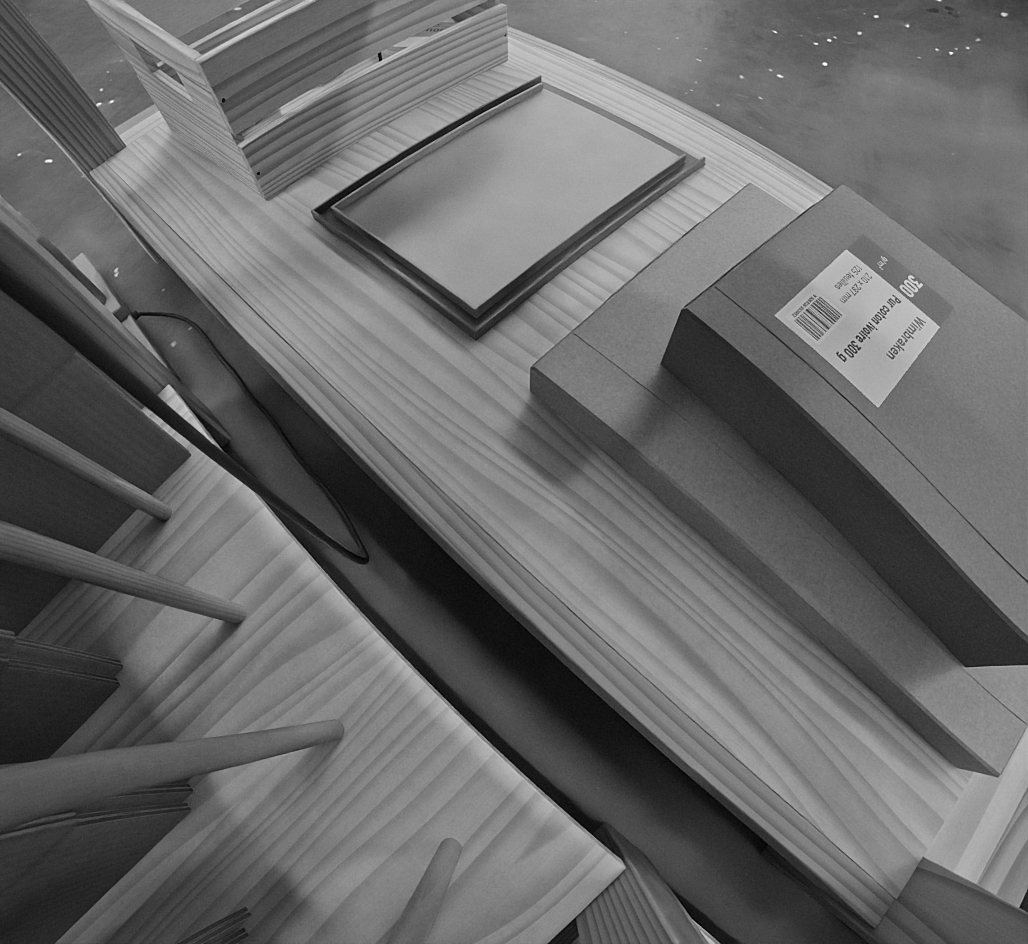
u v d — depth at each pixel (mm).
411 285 444
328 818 355
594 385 377
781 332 311
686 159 507
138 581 276
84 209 787
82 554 232
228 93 390
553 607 364
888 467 280
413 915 215
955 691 297
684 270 410
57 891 282
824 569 329
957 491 273
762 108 812
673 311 396
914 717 310
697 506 349
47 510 363
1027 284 673
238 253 482
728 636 353
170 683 388
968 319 315
